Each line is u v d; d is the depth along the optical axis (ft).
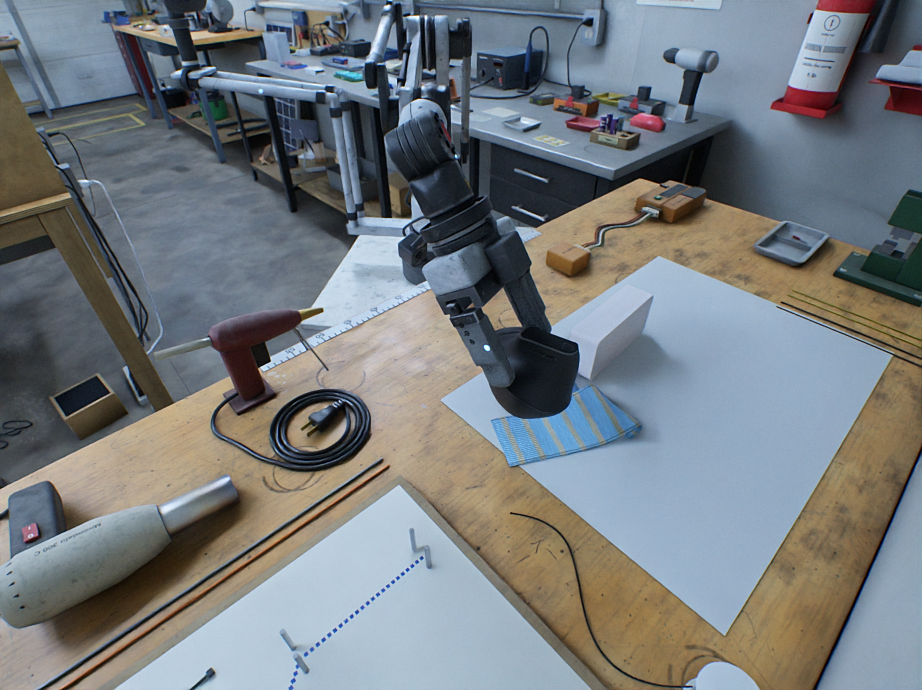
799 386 2.020
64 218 4.304
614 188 4.355
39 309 7.863
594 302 2.534
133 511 1.457
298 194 11.286
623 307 2.106
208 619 1.334
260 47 12.412
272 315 1.929
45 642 1.324
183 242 9.566
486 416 1.942
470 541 1.539
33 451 5.547
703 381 2.060
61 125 17.145
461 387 2.073
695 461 1.744
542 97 5.710
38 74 18.212
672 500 1.625
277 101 12.679
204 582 1.454
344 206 9.254
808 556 1.461
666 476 1.699
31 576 1.258
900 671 0.874
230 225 10.101
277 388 2.103
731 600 1.368
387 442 1.858
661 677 1.230
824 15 3.938
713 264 2.810
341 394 2.041
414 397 2.040
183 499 1.537
